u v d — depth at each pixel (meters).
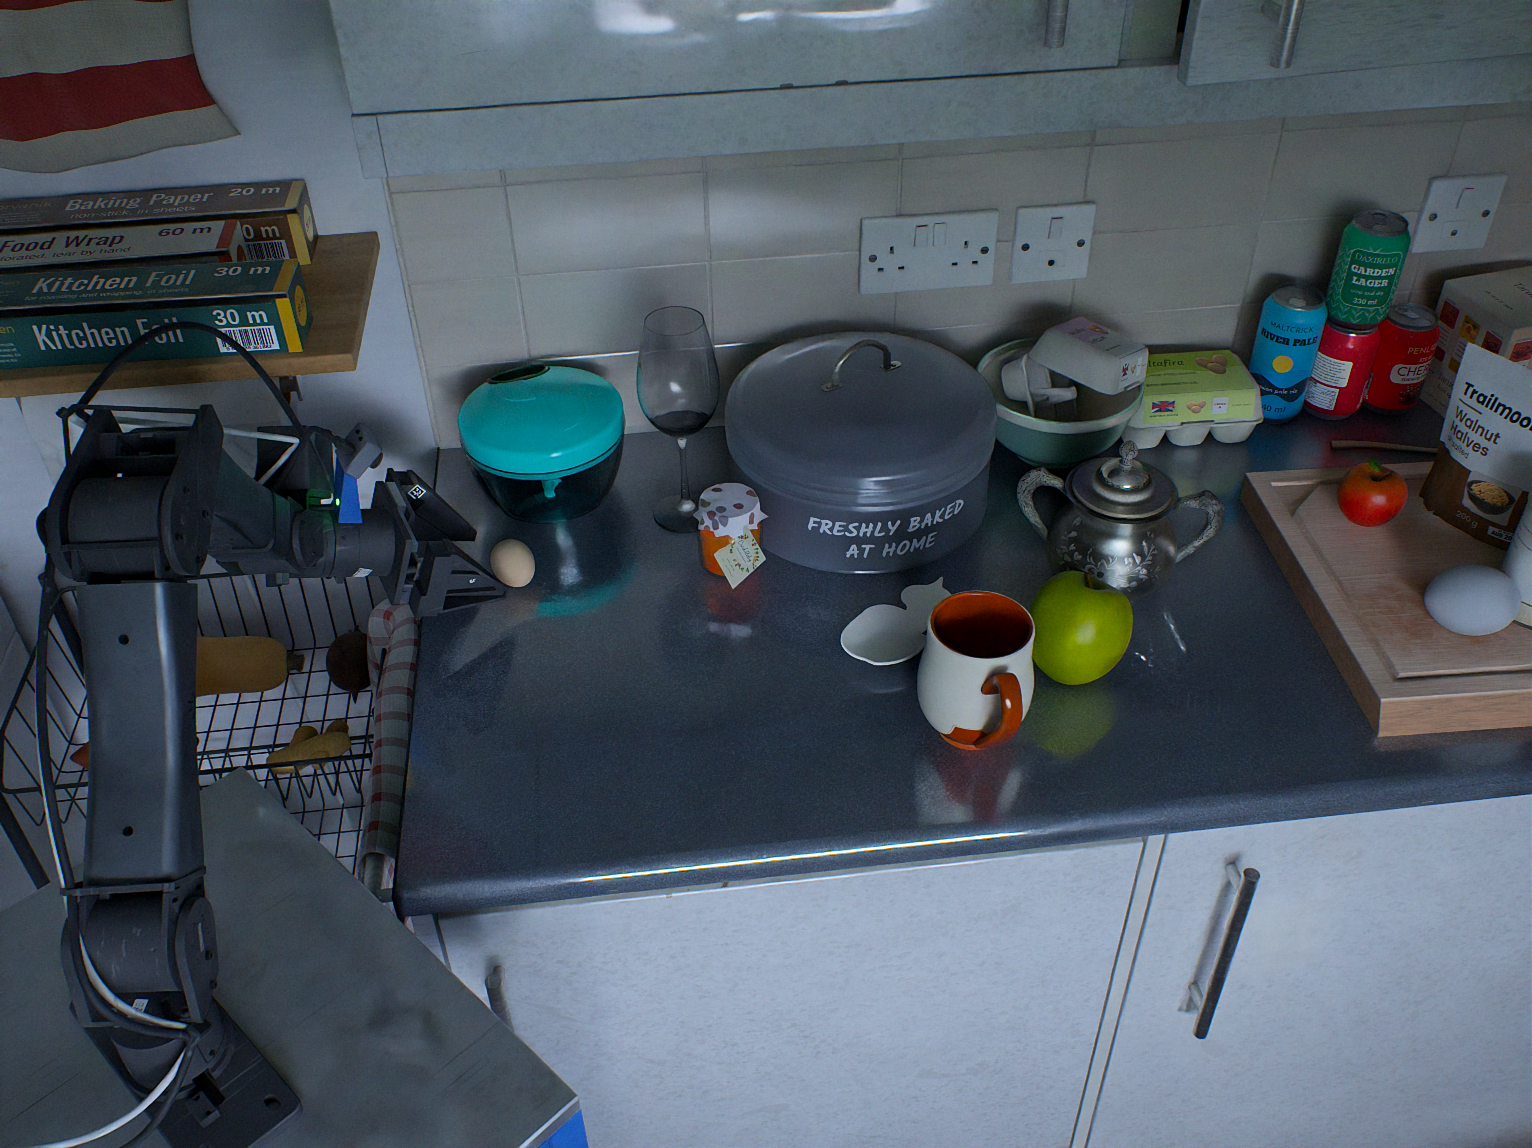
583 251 1.432
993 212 1.450
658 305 1.482
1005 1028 1.342
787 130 1.048
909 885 1.181
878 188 1.427
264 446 1.194
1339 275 1.469
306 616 1.701
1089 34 1.025
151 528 0.864
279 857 1.083
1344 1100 1.515
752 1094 1.362
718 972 1.228
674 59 1.000
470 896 1.091
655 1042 1.285
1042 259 1.491
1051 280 1.520
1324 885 1.254
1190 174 1.459
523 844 1.118
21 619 1.652
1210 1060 1.427
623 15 0.977
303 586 1.671
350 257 1.353
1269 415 1.547
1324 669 1.256
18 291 1.184
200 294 1.173
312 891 1.058
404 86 0.990
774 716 1.224
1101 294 1.539
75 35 1.191
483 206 1.389
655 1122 1.374
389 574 1.265
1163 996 1.339
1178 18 1.046
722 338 1.516
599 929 1.169
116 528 0.863
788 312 1.506
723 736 1.206
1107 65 1.042
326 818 1.930
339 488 1.215
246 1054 0.941
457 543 1.423
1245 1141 1.548
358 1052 0.952
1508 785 1.161
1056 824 1.129
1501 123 1.465
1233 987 1.344
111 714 0.879
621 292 1.467
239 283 1.187
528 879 1.095
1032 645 1.124
